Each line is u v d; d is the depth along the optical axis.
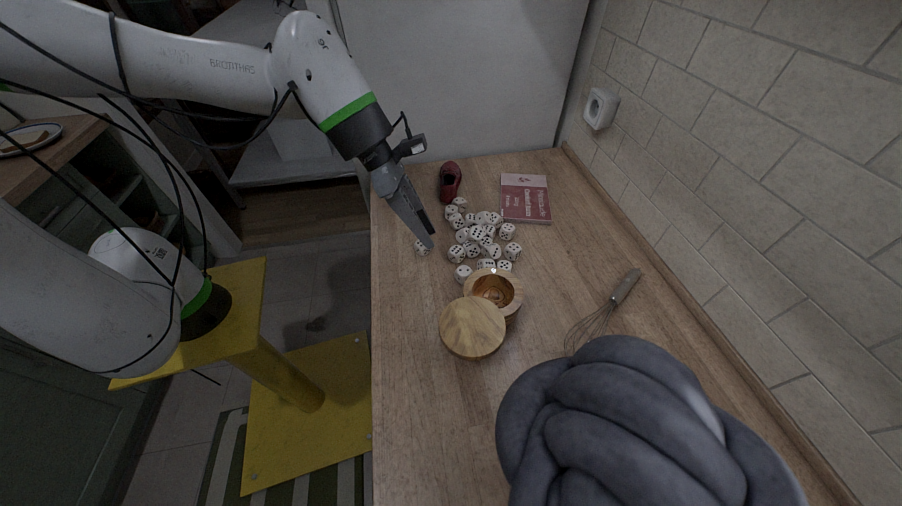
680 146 0.553
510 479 0.284
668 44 0.545
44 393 0.922
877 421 0.349
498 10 0.686
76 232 1.072
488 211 0.776
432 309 0.592
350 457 1.188
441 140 0.901
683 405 0.238
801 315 0.408
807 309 0.401
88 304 0.393
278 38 0.402
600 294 0.608
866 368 0.352
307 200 2.255
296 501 1.110
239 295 0.774
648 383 0.250
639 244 0.687
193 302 0.660
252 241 1.988
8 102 1.132
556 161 0.919
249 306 0.752
